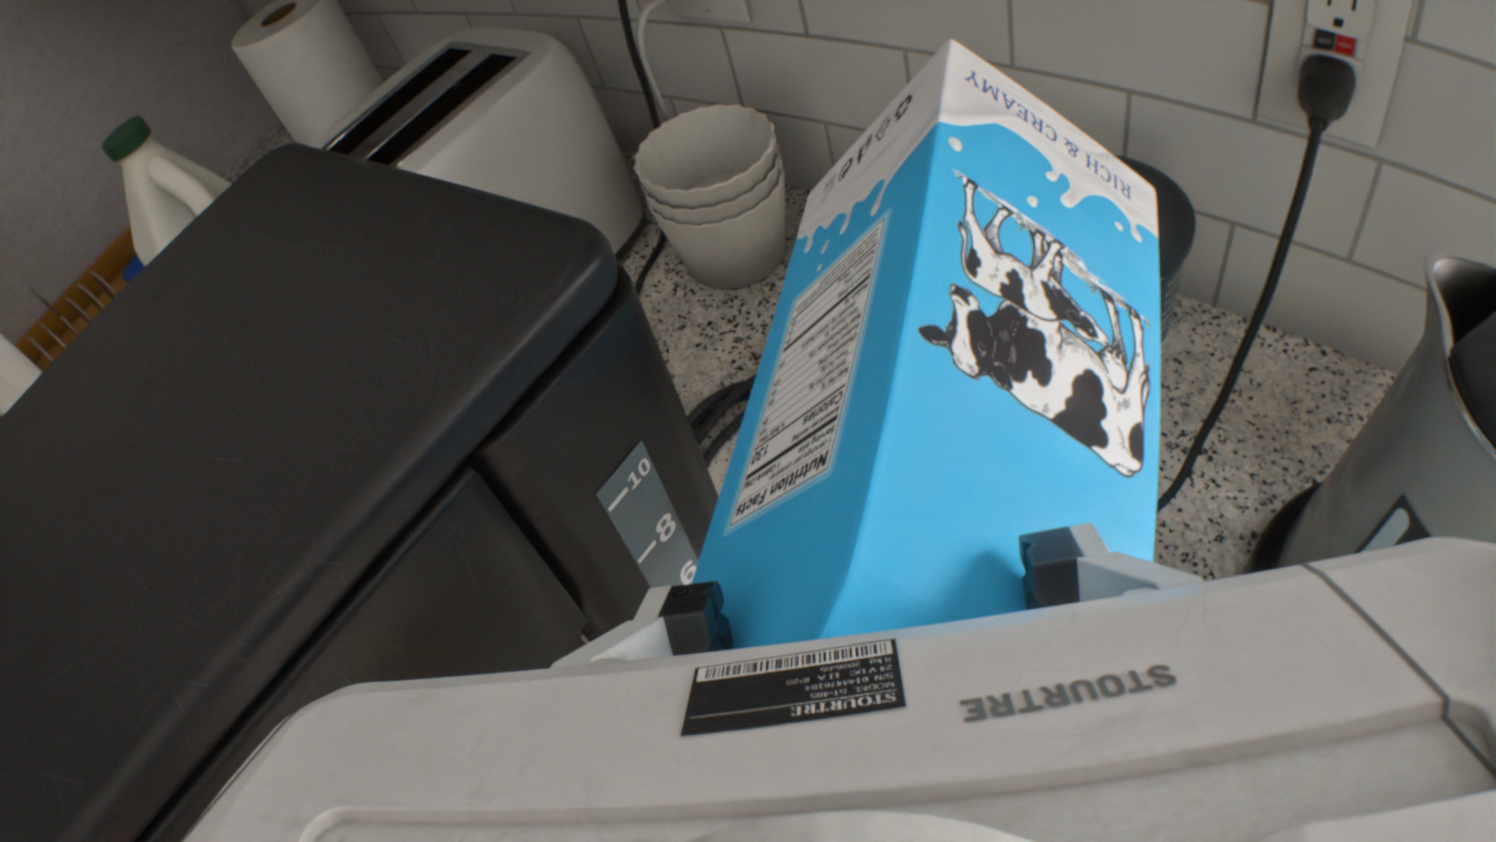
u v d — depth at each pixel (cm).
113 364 28.7
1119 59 43.0
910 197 19.6
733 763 10.5
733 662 12.7
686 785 10.4
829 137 64.4
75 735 19.7
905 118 22.2
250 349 25.8
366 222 27.4
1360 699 7.4
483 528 23.6
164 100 105.5
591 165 66.2
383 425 21.6
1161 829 7.4
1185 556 43.6
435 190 26.9
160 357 27.7
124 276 103.8
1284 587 9.7
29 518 25.6
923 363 17.2
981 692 10.2
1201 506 44.7
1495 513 21.6
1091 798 8.2
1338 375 44.9
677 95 71.7
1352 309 42.8
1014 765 8.8
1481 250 33.3
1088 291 19.7
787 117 65.6
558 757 11.7
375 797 12.0
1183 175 45.6
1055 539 15.1
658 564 30.7
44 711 20.5
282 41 76.6
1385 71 31.2
